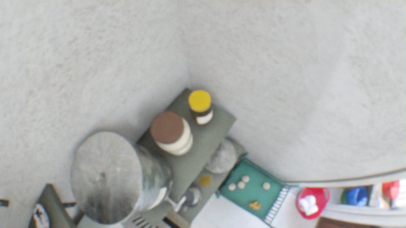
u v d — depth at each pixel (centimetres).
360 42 12.3
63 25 11.7
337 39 14.9
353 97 19.0
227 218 119.0
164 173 34.5
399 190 51.4
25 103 10.6
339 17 12.4
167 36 33.0
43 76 12.4
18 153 10.2
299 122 35.3
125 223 31.9
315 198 121.9
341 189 124.0
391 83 11.3
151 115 47.5
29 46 8.2
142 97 38.5
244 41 27.4
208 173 67.7
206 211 122.3
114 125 33.6
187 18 30.8
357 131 22.6
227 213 121.4
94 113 25.9
